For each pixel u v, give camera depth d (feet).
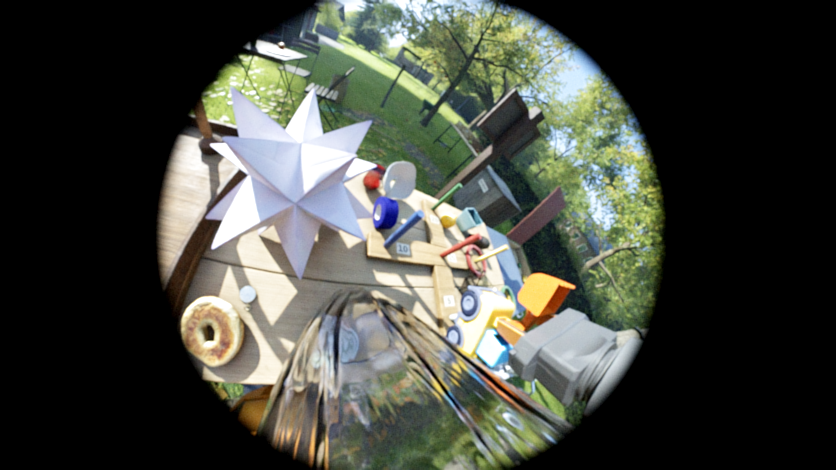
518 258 6.004
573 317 0.372
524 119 2.027
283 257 0.796
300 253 0.574
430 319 1.203
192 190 0.486
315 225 0.703
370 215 0.952
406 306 1.145
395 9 16.223
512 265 4.234
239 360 0.409
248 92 3.367
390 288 1.147
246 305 0.545
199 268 0.449
